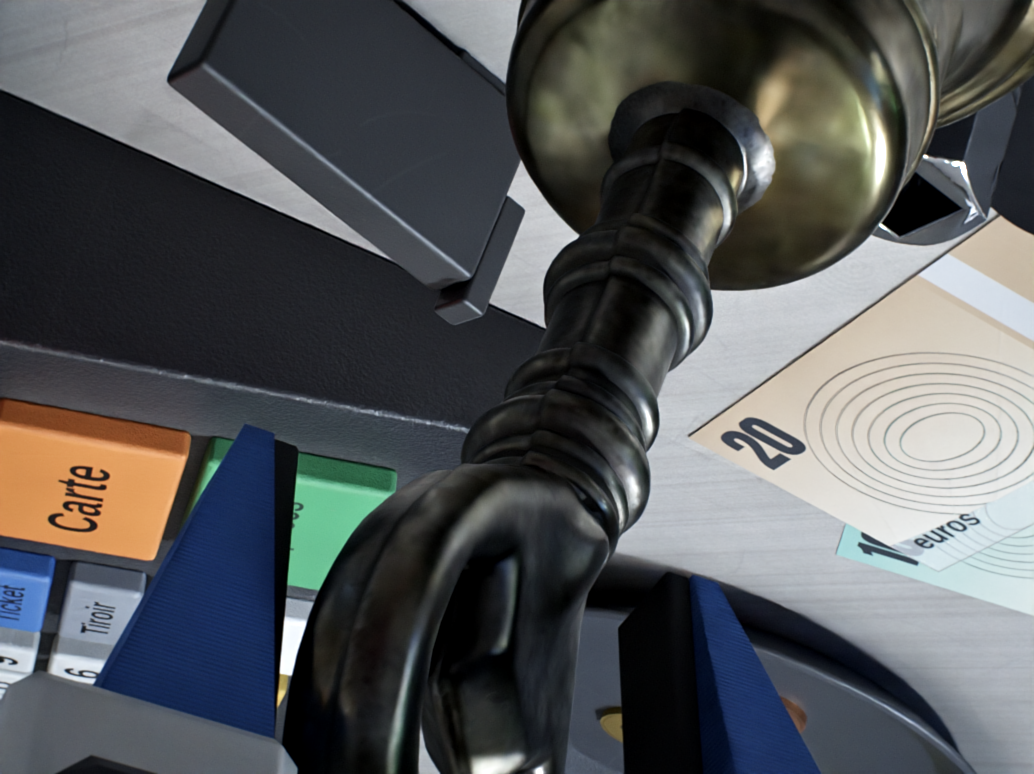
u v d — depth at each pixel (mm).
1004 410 489
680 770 151
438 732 158
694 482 562
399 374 508
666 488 569
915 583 568
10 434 511
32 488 538
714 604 162
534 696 161
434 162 431
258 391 499
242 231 513
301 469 522
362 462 527
